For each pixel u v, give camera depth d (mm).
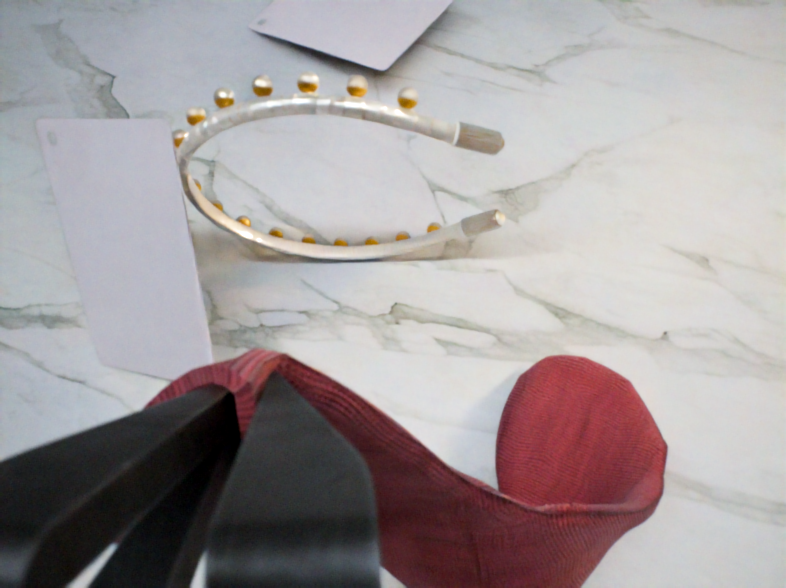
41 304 365
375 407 170
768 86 357
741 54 371
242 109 234
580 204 340
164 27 472
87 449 94
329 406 156
